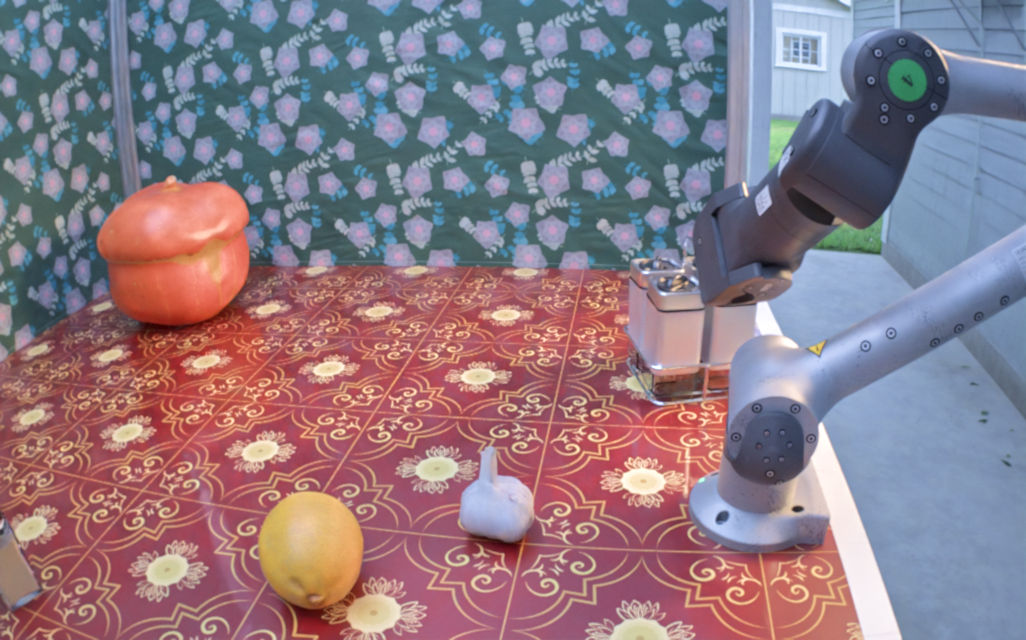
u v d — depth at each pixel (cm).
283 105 105.6
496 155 105.0
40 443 62.9
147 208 82.1
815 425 43.5
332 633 42.4
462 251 112.5
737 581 46.2
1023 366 223.9
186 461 61.2
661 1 91.2
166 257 83.2
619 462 61.1
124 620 41.2
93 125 101.2
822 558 47.5
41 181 89.9
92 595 43.0
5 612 39.3
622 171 103.3
